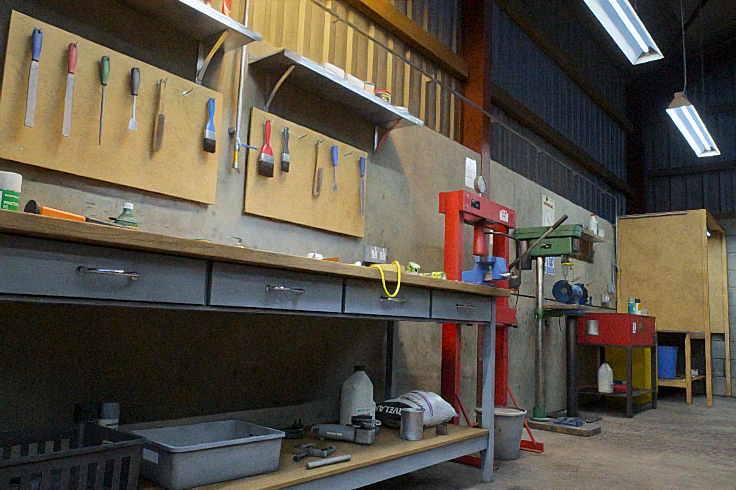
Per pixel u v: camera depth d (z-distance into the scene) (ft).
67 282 4.143
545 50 19.348
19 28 5.948
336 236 9.804
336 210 9.657
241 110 8.097
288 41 10.049
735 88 25.573
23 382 5.934
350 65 11.360
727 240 24.469
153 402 7.049
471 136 14.583
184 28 7.478
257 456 5.894
